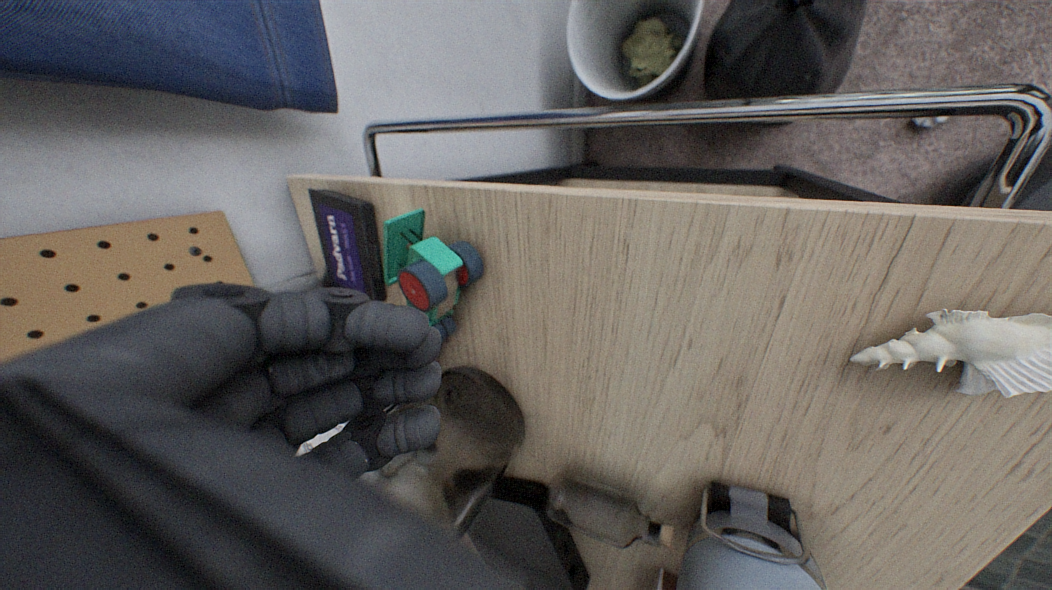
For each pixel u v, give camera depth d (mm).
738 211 159
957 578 179
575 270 215
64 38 183
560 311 234
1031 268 123
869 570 202
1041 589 914
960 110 162
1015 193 163
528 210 213
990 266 128
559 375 259
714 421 211
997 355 124
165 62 218
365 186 277
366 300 67
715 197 172
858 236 142
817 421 181
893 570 195
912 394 156
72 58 190
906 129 696
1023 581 927
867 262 144
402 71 435
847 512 194
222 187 299
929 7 622
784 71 525
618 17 755
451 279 229
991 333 124
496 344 279
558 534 324
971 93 157
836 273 151
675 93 857
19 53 176
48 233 215
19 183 212
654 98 862
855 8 485
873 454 174
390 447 88
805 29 475
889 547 190
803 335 167
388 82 421
